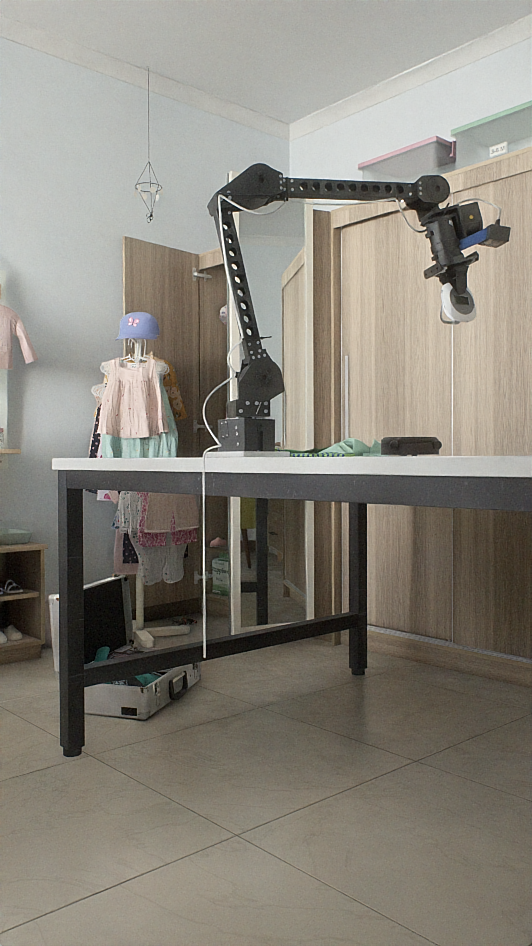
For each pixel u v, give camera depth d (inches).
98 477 76.67
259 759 81.29
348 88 154.72
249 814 68.75
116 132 145.46
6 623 131.27
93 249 142.53
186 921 52.89
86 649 102.65
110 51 140.29
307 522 127.53
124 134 146.59
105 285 144.22
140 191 149.00
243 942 50.57
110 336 145.00
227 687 106.87
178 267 152.75
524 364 104.54
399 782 75.39
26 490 134.48
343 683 108.54
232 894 56.14
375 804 70.63
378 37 135.99
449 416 114.90
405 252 120.40
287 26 132.40
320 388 129.18
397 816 68.25
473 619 110.85
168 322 150.99
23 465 134.08
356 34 134.99
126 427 132.74
